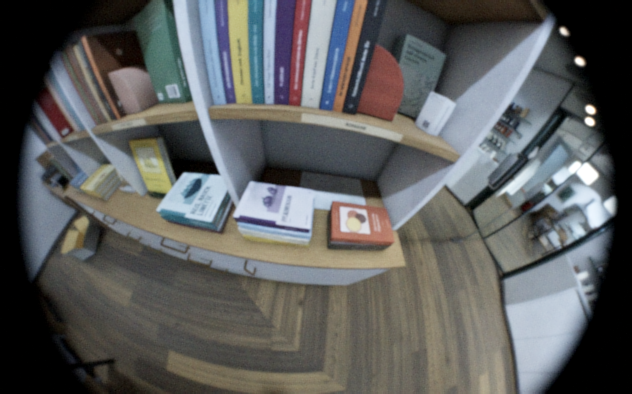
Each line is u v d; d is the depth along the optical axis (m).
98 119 0.164
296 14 0.118
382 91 0.218
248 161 0.454
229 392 0.419
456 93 0.236
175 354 0.470
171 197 0.388
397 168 0.528
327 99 0.219
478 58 0.148
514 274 0.876
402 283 1.070
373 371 0.610
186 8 0.073
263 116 0.225
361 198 0.615
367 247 0.429
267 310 0.842
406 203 0.455
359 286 1.037
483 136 0.195
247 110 0.215
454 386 0.417
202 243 0.388
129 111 0.202
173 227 0.395
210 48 0.140
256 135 0.481
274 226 0.357
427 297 0.982
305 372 0.597
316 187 0.620
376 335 0.788
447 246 1.367
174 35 0.124
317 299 0.944
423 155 0.383
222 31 0.125
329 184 0.643
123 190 0.422
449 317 0.841
